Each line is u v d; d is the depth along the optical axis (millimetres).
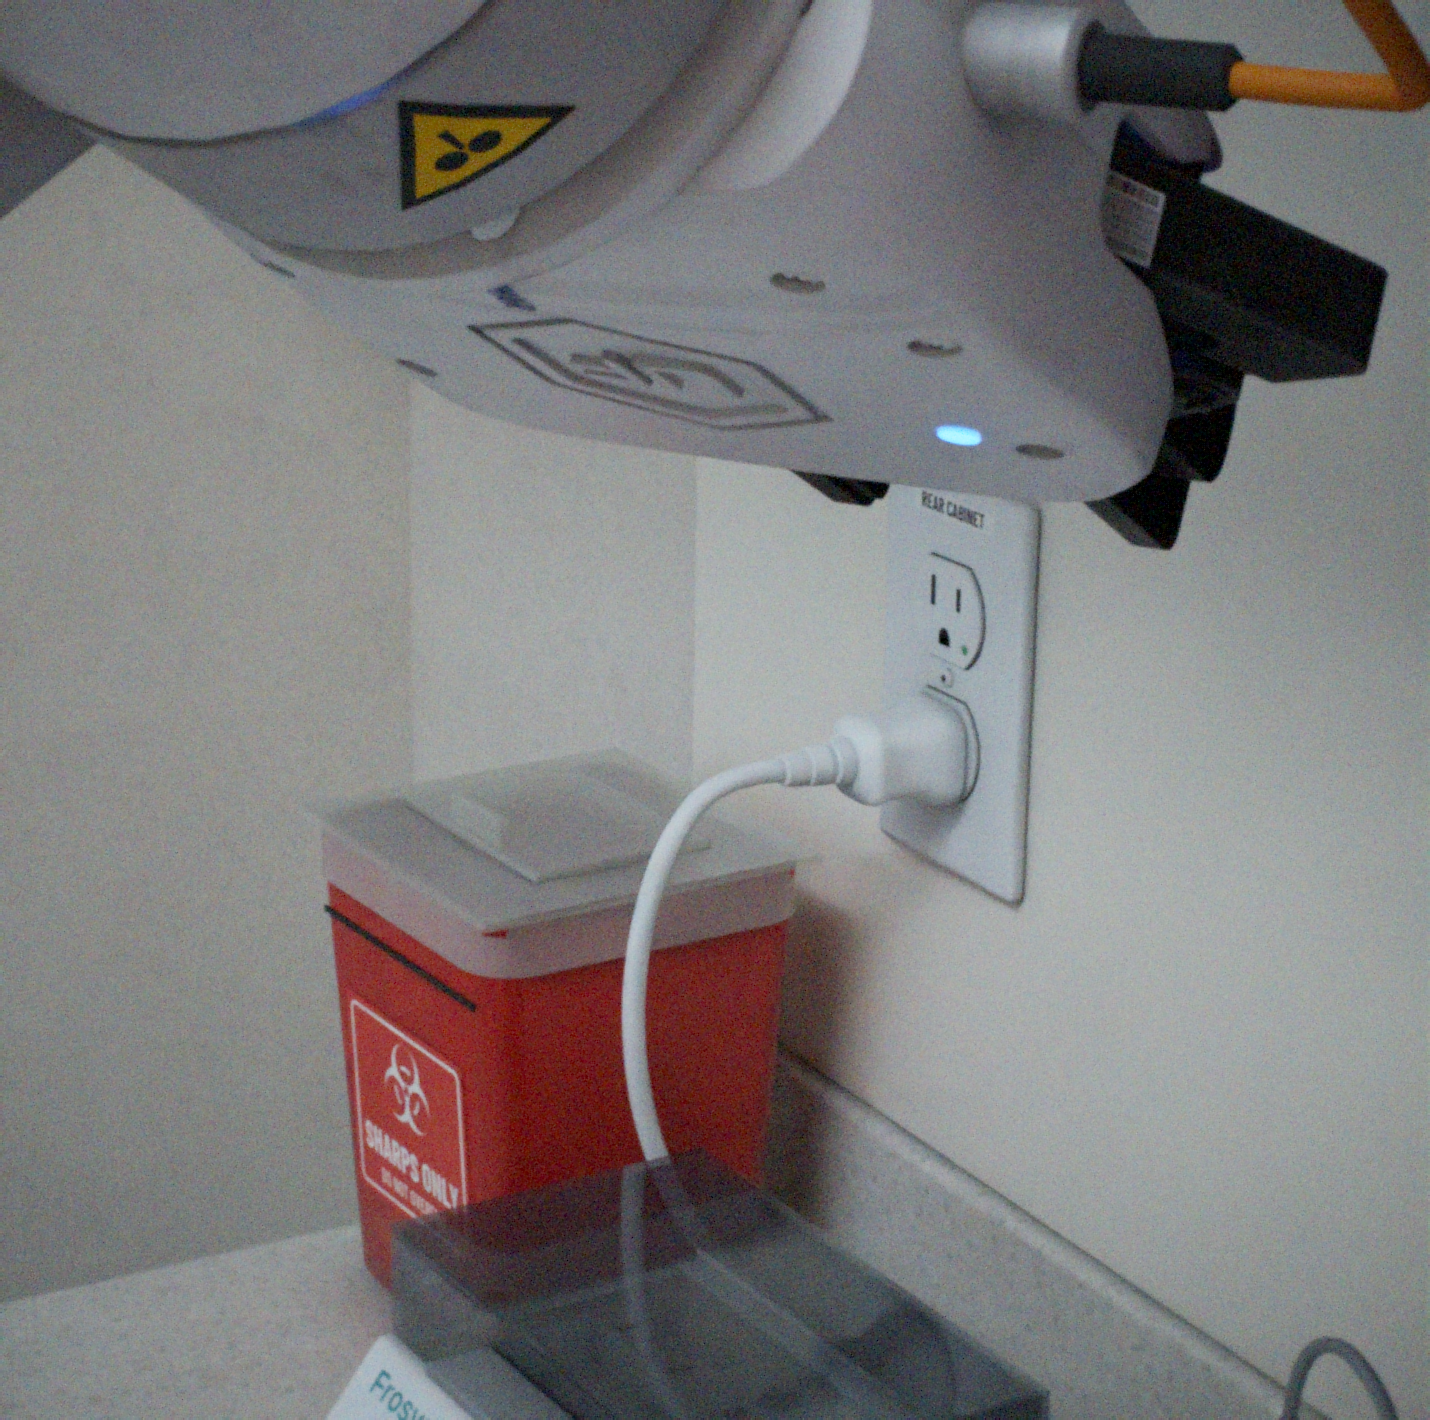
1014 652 958
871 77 332
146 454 1284
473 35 300
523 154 318
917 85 338
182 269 1271
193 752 1326
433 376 434
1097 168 373
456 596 1318
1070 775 953
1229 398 427
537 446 1240
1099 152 373
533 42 305
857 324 360
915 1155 1044
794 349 372
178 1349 1046
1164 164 416
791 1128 1106
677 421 418
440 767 1353
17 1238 1346
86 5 280
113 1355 1042
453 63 302
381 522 1339
